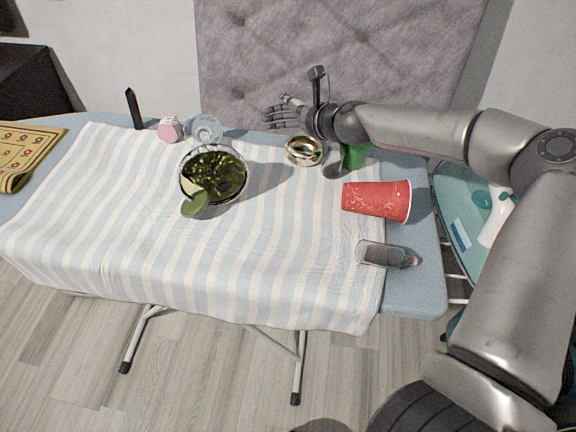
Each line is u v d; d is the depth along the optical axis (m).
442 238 1.631
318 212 0.635
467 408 0.238
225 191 0.611
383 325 1.418
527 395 0.228
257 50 0.895
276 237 0.594
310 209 0.638
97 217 0.595
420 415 0.243
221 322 1.384
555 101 1.039
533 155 0.309
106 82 1.254
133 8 1.029
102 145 0.712
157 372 1.244
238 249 0.574
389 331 1.403
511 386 0.228
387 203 0.585
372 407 1.216
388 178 0.705
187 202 0.601
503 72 1.004
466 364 0.251
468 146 0.384
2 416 1.095
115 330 1.329
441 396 0.256
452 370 0.253
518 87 1.029
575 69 0.952
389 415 0.255
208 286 0.533
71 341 1.286
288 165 0.708
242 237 0.590
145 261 0.542
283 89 0.955
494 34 0.928
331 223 0.621
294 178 0.686
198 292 0.548
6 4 1.060
